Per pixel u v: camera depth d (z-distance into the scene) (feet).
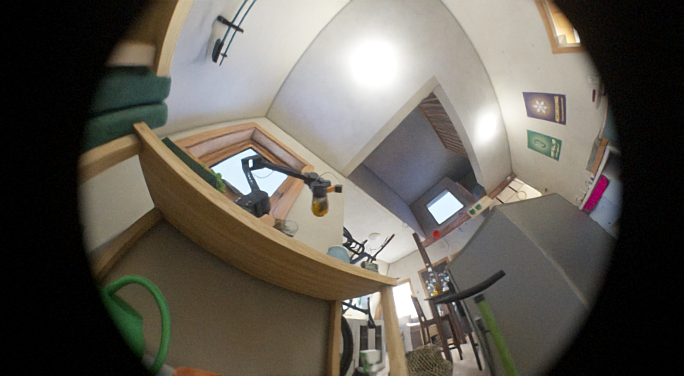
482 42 2.568
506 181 6.654
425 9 2.560
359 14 2.949
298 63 3.980
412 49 3.623
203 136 2.110
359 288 1.521
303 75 4.261
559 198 1.101
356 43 3.626
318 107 4.999
